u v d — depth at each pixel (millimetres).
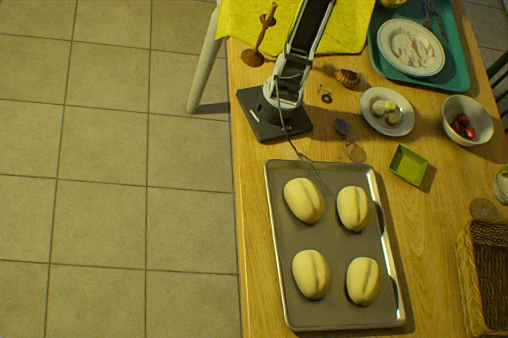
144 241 2186
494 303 1486
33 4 2567
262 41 1710
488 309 1469
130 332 2019
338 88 1698
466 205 1615
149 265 2148
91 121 2364
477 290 1389
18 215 2113
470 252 1436
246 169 1501
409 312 1423
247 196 1466
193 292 2140
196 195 2323
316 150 1579
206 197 2330
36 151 2247
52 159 2248
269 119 1553
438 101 1772
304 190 1447
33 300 1988
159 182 2311
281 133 1558
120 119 2400
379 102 1704
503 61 2189
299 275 1361
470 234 1459
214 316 2117
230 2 1753
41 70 2419
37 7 2565
